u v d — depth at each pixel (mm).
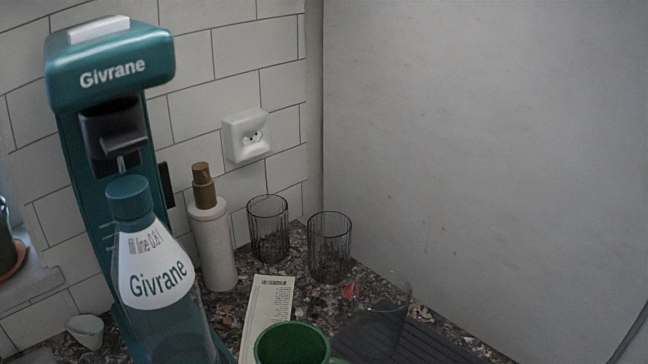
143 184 330
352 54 609
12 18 329
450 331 564
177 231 624
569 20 353
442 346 538
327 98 686
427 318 588
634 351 385
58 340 505
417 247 649
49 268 480
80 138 363
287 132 705
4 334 437
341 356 529
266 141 637
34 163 423
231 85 594
